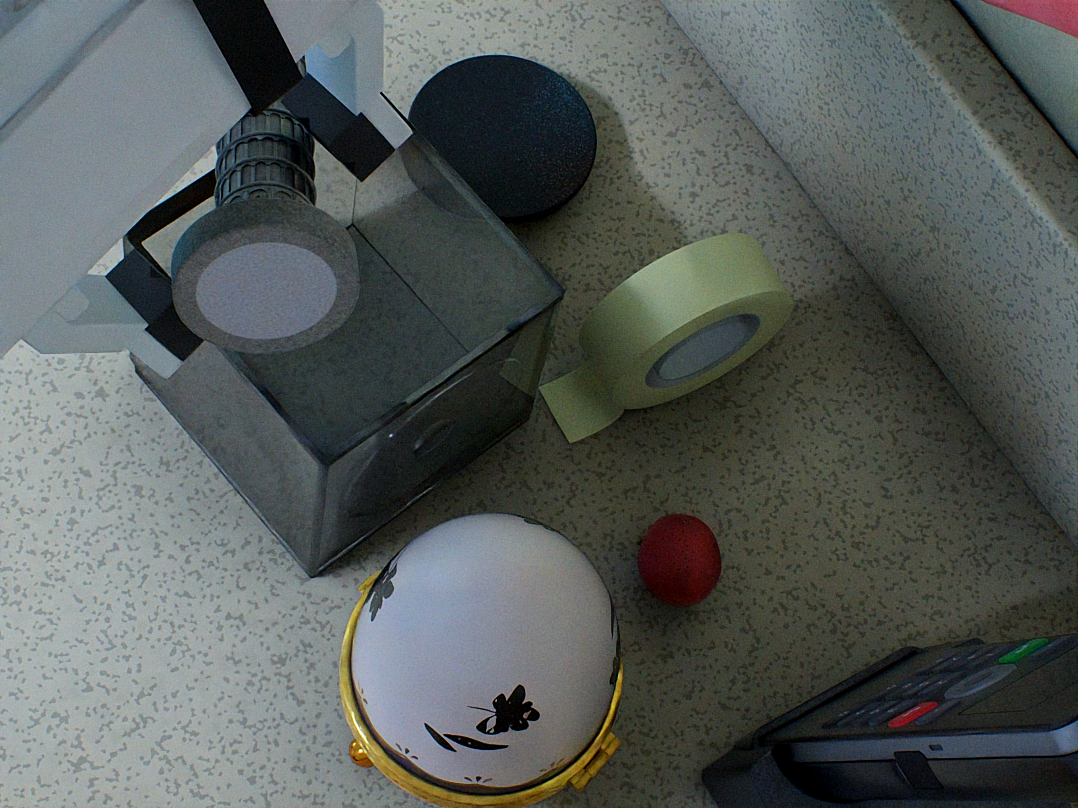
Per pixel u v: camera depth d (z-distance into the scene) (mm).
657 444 690
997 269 654
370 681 580
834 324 712
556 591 558
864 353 709
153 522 665
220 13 437
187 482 671
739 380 701
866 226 705
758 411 698
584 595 566
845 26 663
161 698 645
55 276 457
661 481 686
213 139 462
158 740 640
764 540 682
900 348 711
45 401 676
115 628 652
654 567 652
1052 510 690
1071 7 449
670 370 682
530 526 573
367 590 611
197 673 649
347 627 607
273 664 652
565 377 695
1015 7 472
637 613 669
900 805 621
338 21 473
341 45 477
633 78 739
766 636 670
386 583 577
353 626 606
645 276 653
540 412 691
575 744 584
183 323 498
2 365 679
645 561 656
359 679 588
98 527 663
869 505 689
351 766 643
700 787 650
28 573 655
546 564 560
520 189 706
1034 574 686
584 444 688
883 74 658
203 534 665
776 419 697
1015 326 660
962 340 688
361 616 589
